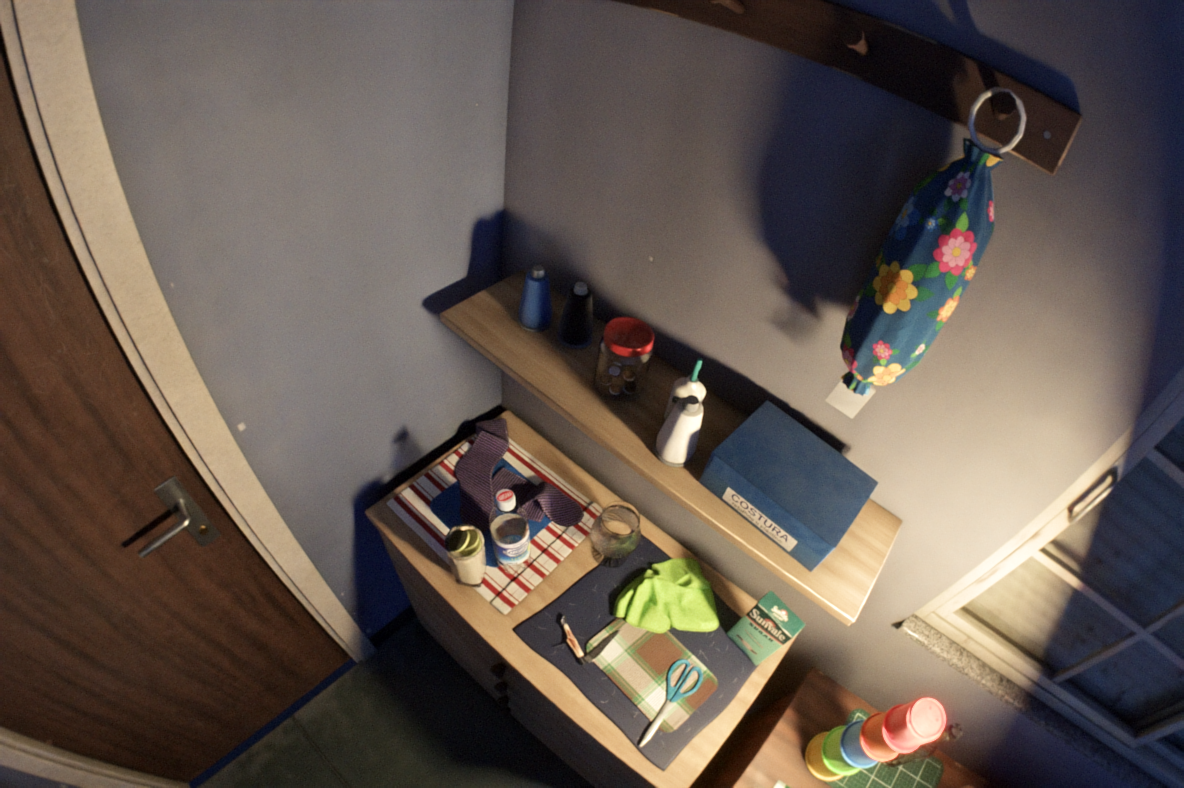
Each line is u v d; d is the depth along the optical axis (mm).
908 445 679
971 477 629
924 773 822
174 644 867
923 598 776
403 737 1391
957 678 796
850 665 985
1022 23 358
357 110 654
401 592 1513
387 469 1153
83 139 381
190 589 851
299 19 513
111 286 488
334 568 1178
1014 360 526
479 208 952
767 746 876
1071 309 454
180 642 880
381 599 1438
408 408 1103
